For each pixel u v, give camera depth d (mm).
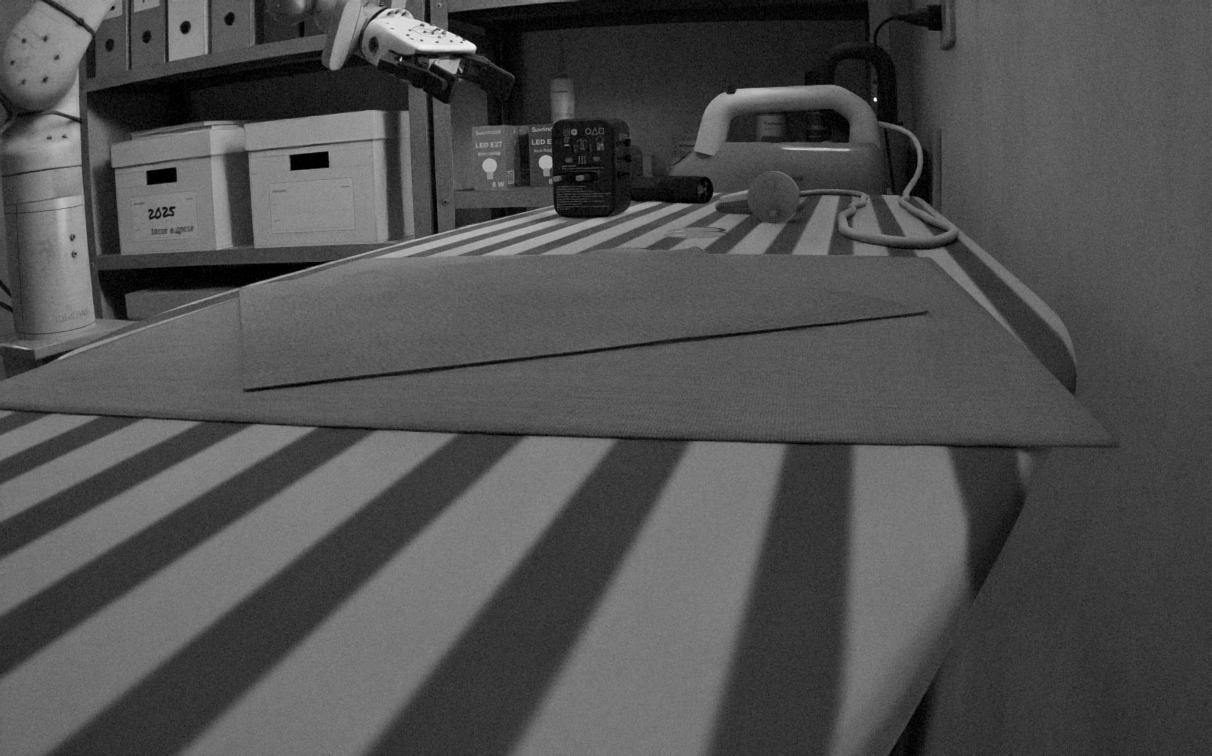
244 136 1907
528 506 155
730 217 705
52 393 234
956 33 1012
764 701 97
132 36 1798
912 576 124
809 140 1792
